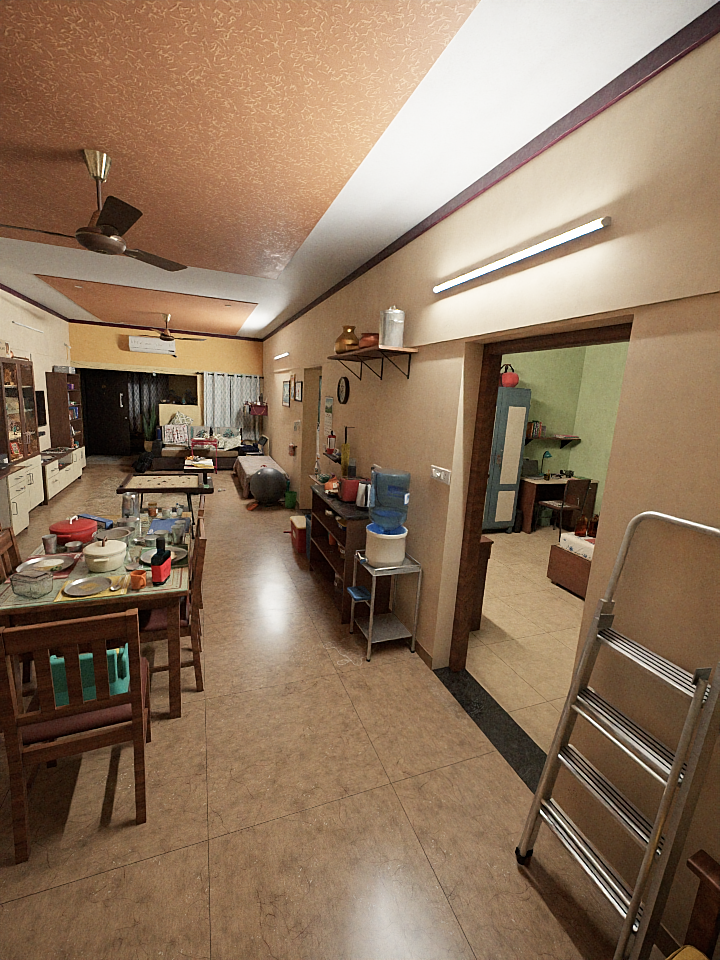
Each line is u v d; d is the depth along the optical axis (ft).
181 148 6.693
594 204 5.157
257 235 10.272
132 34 4.555
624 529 4.880
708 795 4.098
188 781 6.134
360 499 10.557
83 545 8.020
